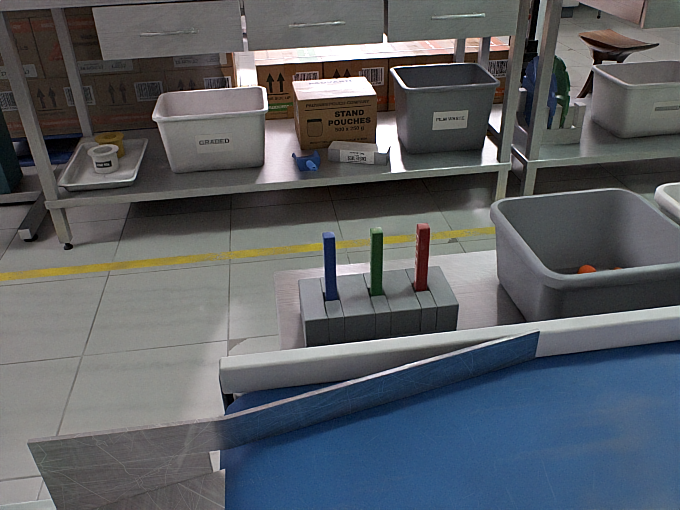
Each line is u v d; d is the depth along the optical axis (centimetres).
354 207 238.2
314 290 61.0
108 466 32.4
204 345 170.6
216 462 136.5
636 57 412.9
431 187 251.4
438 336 37.3
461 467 31.8
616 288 55.1
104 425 146.5
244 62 425.2
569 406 35.2
